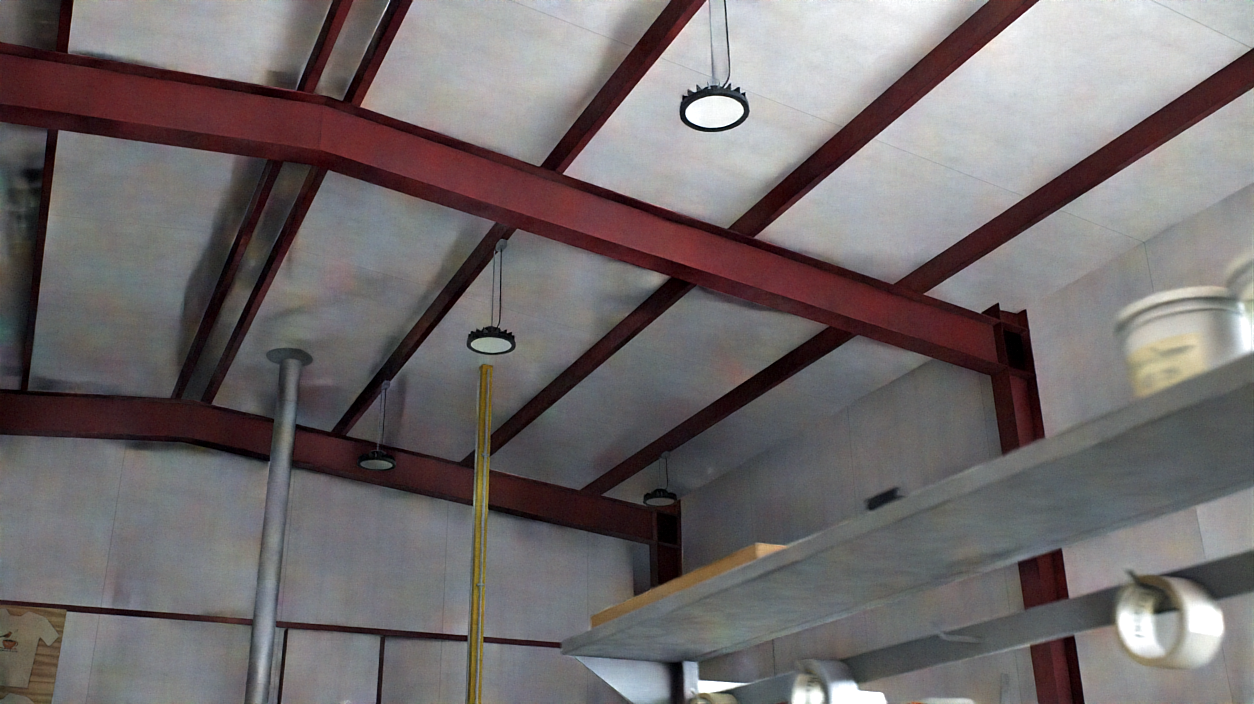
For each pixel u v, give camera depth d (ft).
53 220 30.782
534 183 27.597
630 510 47.777
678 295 32.311
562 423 42.652
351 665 45.009
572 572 50.144
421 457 44.793
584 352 37.399
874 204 28.928
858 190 28.459
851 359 36.392
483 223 31.090
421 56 25.342
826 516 39.476
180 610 43.129
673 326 35.380
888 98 24.947
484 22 24.245
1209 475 4.058
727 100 20.715
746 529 43.775
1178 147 26.079
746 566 5.449
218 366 39.970
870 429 38.109
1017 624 4.997
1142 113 25.165
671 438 42.157
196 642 42.986
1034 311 32.453
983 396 33.704
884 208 29.046
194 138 24.337
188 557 43.870
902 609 35.333
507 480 45.958
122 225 31.354
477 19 24.182
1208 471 4.019
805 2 23.032
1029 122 25.717
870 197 28.679
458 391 40.851
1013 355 32.319
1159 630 27.281
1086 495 4.258
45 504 42.443
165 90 24.500
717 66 24.888
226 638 43.463
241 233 31.411
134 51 24.765
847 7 23.064
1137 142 25.337
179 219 31.346
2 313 35.492
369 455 37.970
